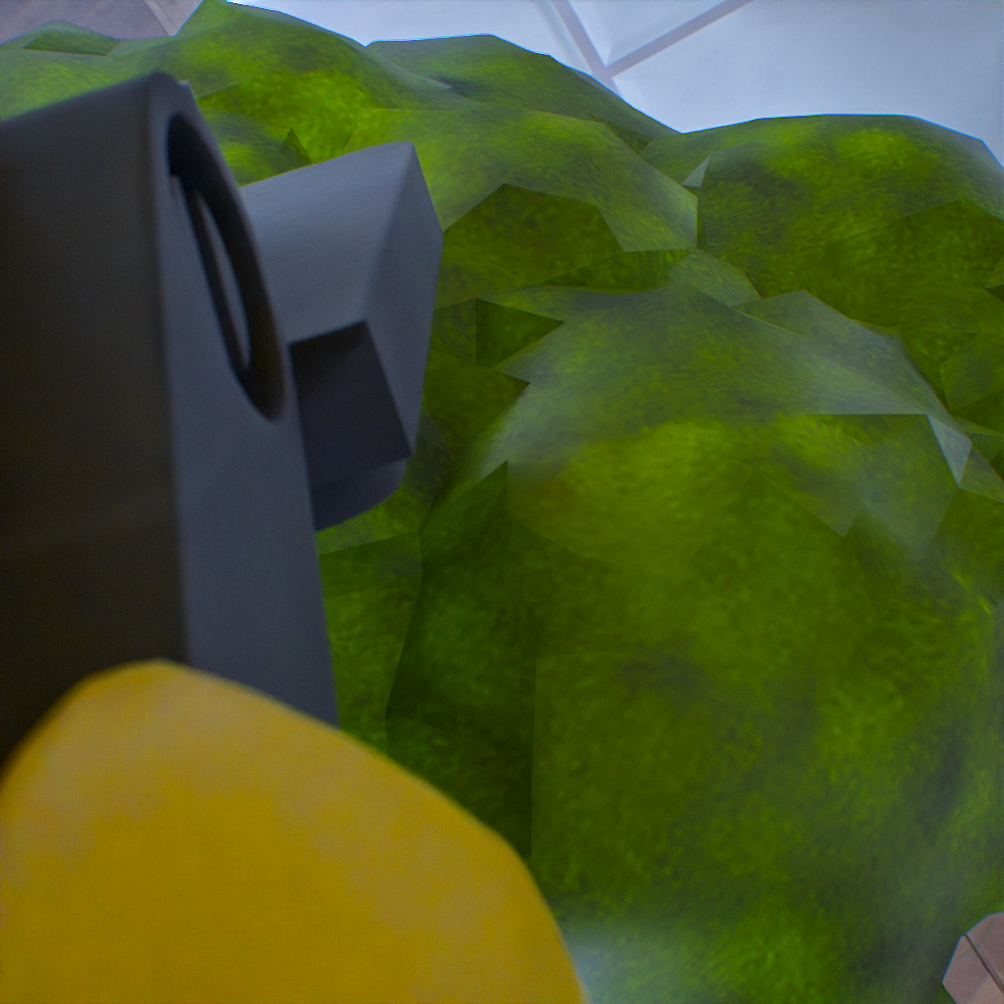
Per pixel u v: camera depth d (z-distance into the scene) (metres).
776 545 0.096
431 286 0.084
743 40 0.378
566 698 0.093
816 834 0.093
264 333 0.059
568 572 0.096
